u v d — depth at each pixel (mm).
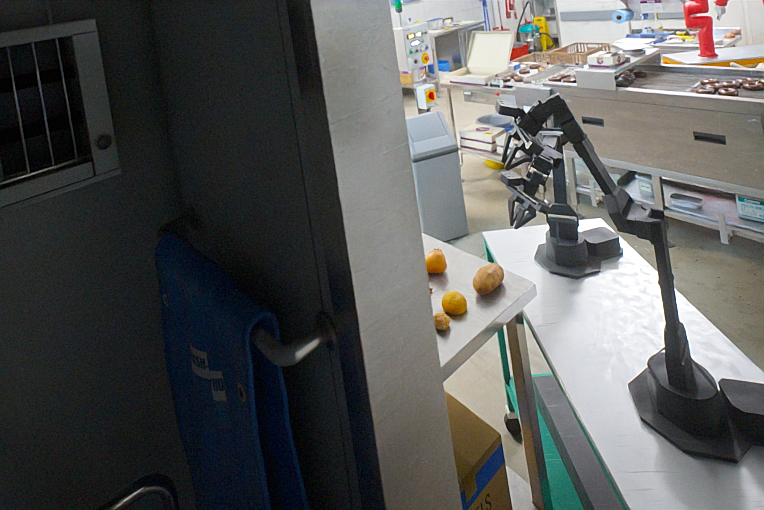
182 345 906
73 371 986
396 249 644
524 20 9408
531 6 8757
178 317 902
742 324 2354
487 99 3852
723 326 2354
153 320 1080
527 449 1498
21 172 929
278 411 716
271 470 753
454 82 4156
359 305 603
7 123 925
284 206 721
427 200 3310
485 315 1368
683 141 2817
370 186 623
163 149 1113
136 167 1076
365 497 644
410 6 7621
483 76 4220
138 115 1085
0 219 928
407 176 662
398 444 627
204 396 844
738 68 3134
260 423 773
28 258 951
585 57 5216
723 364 1242
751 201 2720
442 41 7648
